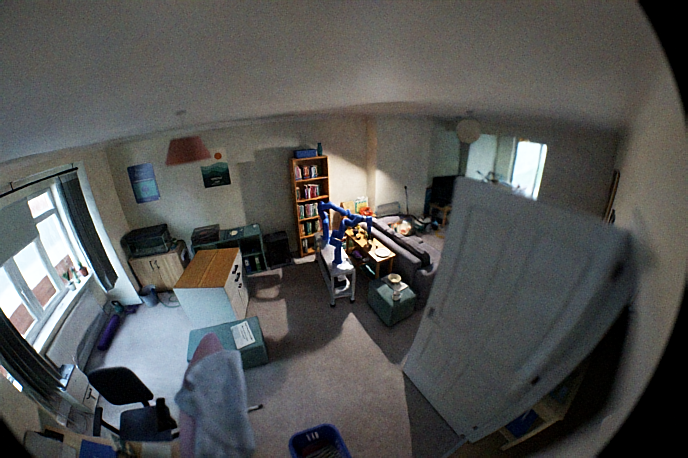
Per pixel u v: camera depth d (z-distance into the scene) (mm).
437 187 4367
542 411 536
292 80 842
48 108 366
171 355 1848
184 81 616
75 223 1624
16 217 1006
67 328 1345
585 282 426
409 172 3950
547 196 2632
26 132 438
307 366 1833
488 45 364
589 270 415
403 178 3939
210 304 2062
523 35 262
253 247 3390
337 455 968
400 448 996
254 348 1708
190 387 932
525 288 689
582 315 415
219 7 250
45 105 335
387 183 3830
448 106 1937
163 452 576
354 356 1903
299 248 3756
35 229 1272
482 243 904
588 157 1820
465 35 343
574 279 477
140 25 229
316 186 3388
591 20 104
